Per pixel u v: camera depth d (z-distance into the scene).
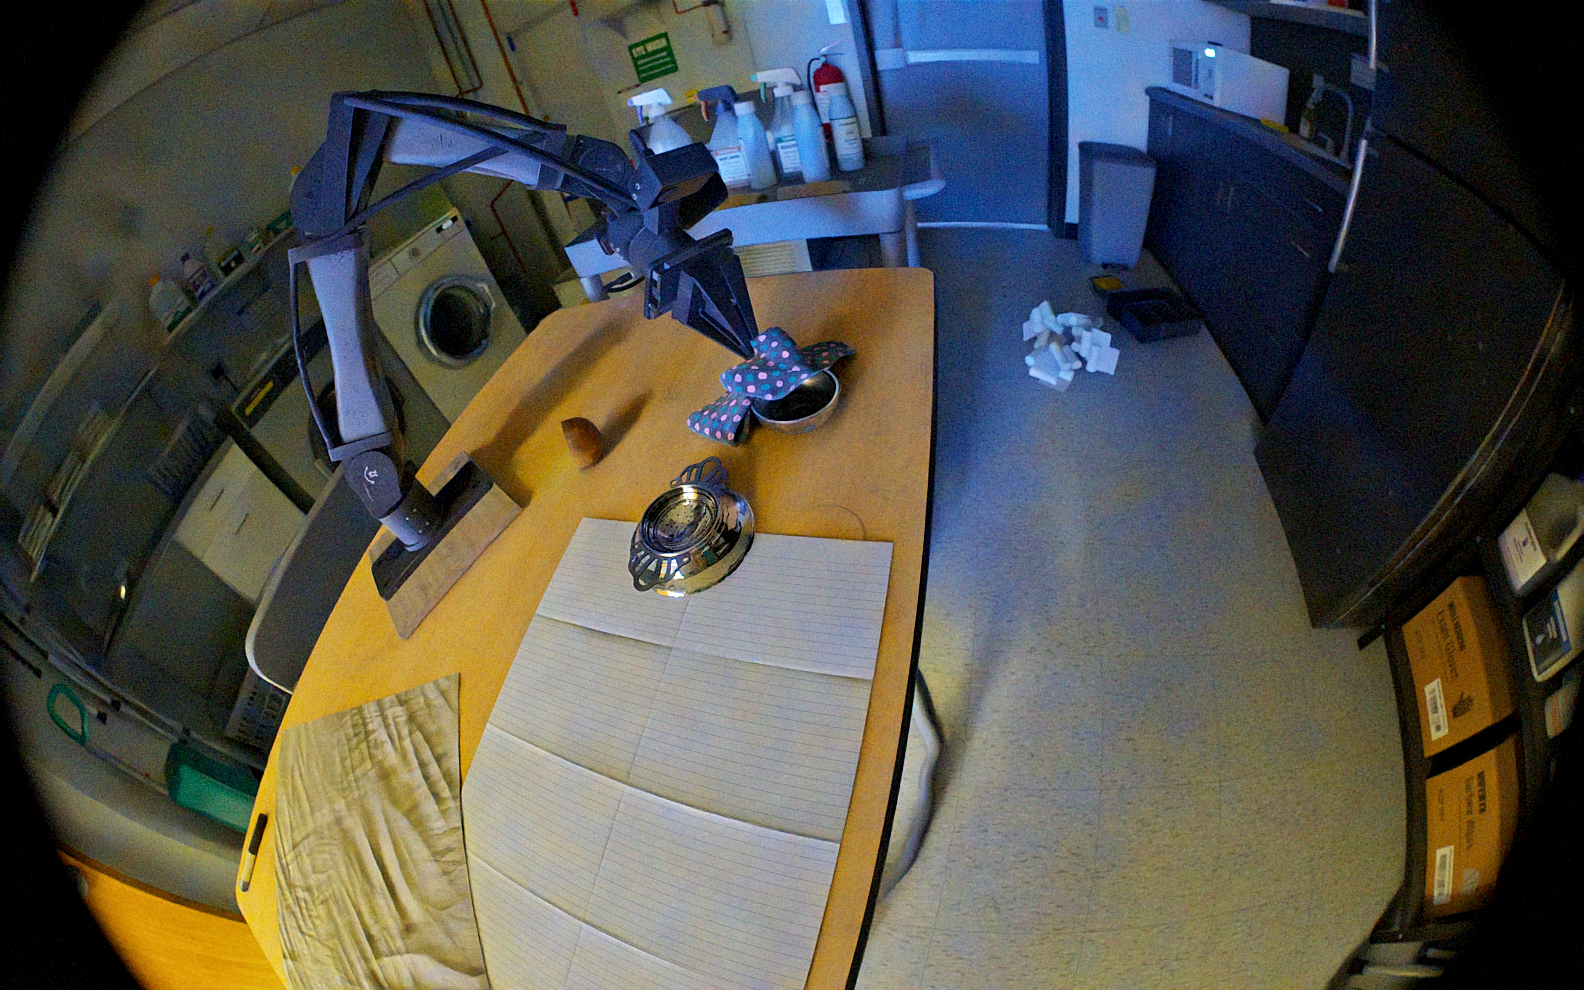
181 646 0.936
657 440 0.488
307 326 1.150
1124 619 0.951
